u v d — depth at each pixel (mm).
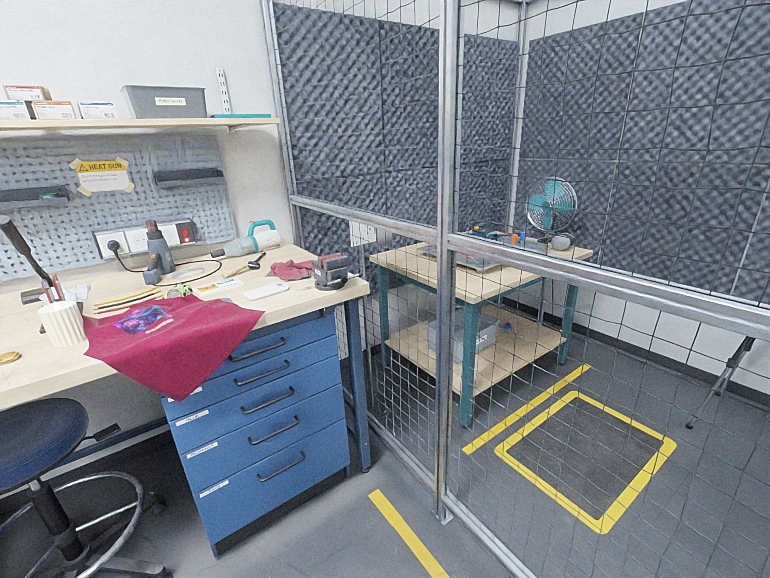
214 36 1465
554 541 1313
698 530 1328
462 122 2313
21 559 1331
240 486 1231
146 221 1380
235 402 1132
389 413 1946
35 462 945
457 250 951
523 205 2719
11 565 1313
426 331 2125
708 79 1740
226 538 1314
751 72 1630
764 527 1328
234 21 1490
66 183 1312
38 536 1408
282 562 1285
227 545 1325
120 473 1359
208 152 1544
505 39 2365
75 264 1392
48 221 1313
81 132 1317
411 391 2113
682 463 1592
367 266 2193
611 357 2343
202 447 1111
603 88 2106
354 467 1642
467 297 1526
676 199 1960
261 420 1206
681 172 1914
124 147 1378
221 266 1500
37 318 1106
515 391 2076
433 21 2022
